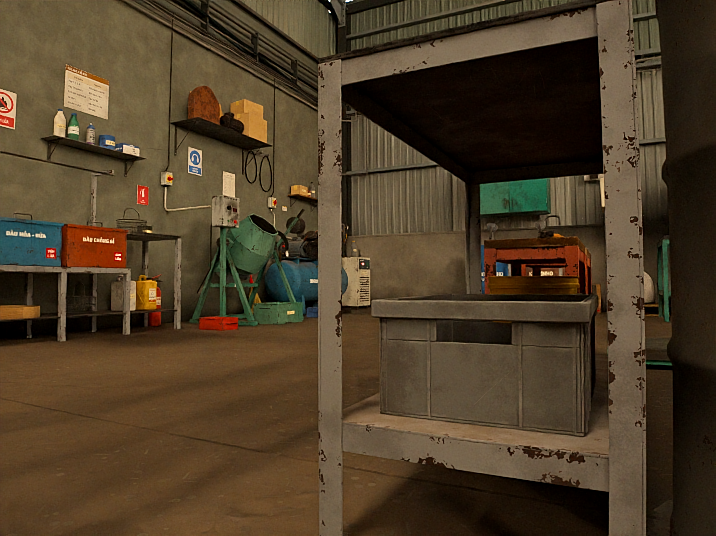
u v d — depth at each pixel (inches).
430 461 27.09
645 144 255.72
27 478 40.08
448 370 29.48
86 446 48.49
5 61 145.63
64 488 38.30
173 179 204.24
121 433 52.95
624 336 22.98
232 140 229.06
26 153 151.27
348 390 74.86
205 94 204.27
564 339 26.69
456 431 27.47
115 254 152.00
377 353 113.66
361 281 297.25
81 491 37.83
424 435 27.33
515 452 25.12
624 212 23.17
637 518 22.39
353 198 332.17
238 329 172.39
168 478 40.78
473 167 59.70
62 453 46.32
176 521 33.29
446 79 33.53
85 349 119.75
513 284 47.53
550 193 273.26
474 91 35.66
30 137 152.41
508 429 27.71
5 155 145.65
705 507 26.00
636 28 259.98
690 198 27.63
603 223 265.72
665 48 30.50
